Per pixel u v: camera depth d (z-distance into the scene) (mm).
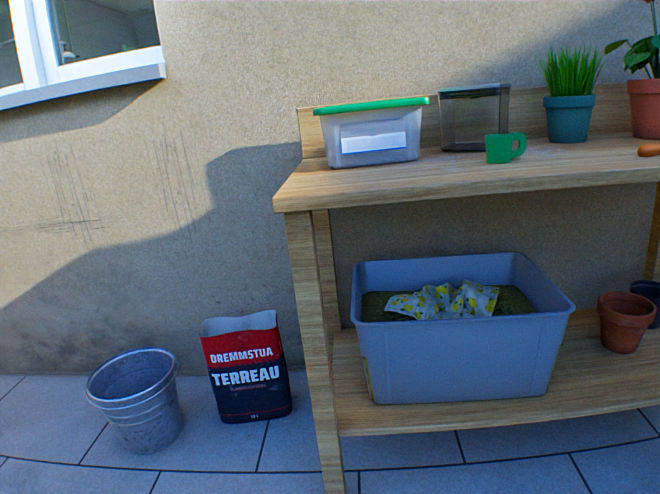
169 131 1242
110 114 1232
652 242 1201
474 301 1011
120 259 1402
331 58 1148
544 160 782
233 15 1120
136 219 1347
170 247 1375
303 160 1161
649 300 1027
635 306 1068
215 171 1278
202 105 1211
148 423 1141
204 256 1380
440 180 694
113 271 1420
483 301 1008
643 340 1076
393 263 1214
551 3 1060
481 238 1307
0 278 1463
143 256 1393
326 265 1254
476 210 1276
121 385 1292
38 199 1342
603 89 1074
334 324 1323
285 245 1351
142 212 1338
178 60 1169
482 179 671
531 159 805
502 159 787
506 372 914
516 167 739
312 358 825
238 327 1294
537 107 1105
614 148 854
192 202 1317
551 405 907
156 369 1336
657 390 883
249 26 1129
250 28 1130
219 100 1203
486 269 1191
